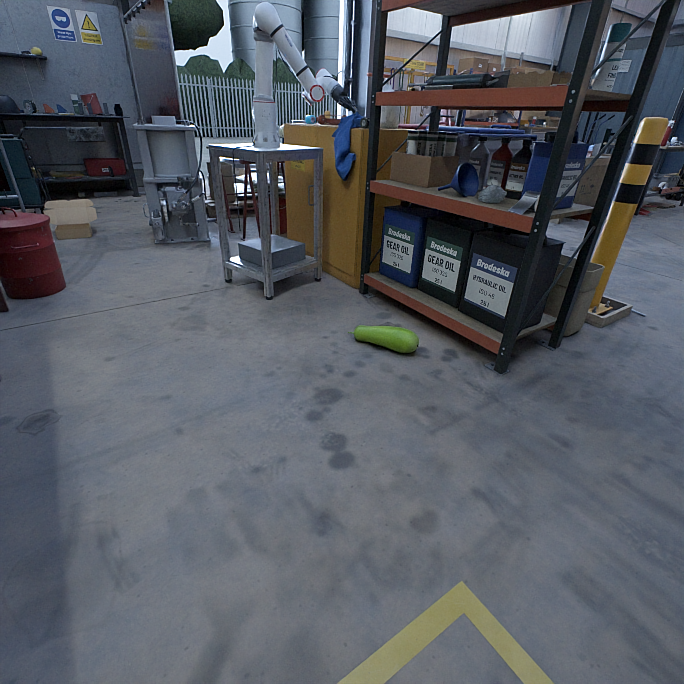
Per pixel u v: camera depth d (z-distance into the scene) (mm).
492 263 1704
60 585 901
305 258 2539
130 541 998
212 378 1618
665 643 842
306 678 768
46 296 2251
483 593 918
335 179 2369
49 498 1099
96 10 4491
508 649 822
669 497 1177
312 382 1619
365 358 1794
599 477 1234
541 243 1445
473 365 1775
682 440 1395
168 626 837
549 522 1088
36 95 4509
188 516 1065
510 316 1598
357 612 874
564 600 911
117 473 1182
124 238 3301
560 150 1288
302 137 2555
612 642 840
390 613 874
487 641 834
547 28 8684
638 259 3297
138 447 1275
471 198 1732
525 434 1393
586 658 813
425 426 1411
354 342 1917
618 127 8577
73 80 4629
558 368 1778
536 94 1306
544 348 1932
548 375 1725
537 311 1787
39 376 1589
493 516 1099
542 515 1107
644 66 1385
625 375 1747
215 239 3370
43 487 1129
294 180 2778
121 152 5078
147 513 1069
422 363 1774
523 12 1679
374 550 1000
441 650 817
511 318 1596
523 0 1652
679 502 1162
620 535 1061
